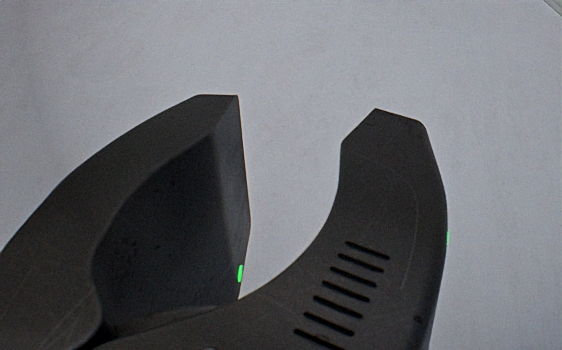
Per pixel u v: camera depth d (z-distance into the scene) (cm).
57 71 40.3
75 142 35.1
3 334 5.8
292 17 51.2
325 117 41.0
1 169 32.1
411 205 9.5
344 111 41.8
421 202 9.6
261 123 39.5
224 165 12.4
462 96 45.3
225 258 12.9
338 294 7.3
